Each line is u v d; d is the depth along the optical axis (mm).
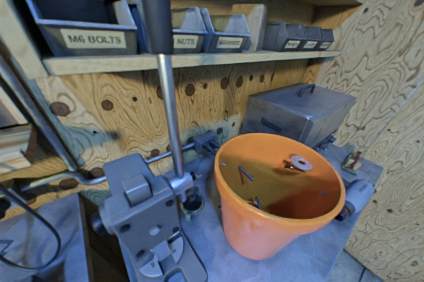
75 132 403
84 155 443
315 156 379
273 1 569
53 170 414
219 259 424
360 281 1064
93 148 449
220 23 412
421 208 798
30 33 193
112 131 458
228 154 413
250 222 286
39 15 204
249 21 407
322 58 903
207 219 511
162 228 244
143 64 251
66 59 197
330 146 904
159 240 256
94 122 418
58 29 188
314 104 621
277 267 417
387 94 754
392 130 783
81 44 210
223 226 450
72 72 205
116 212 190
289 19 665
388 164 838
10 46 164
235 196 264
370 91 796
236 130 850
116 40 228
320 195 352
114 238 679
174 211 241
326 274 411
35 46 189
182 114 581
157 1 137
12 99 297
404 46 669
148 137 540
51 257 340
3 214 327
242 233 336
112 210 191
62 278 314
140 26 267
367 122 846
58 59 194
